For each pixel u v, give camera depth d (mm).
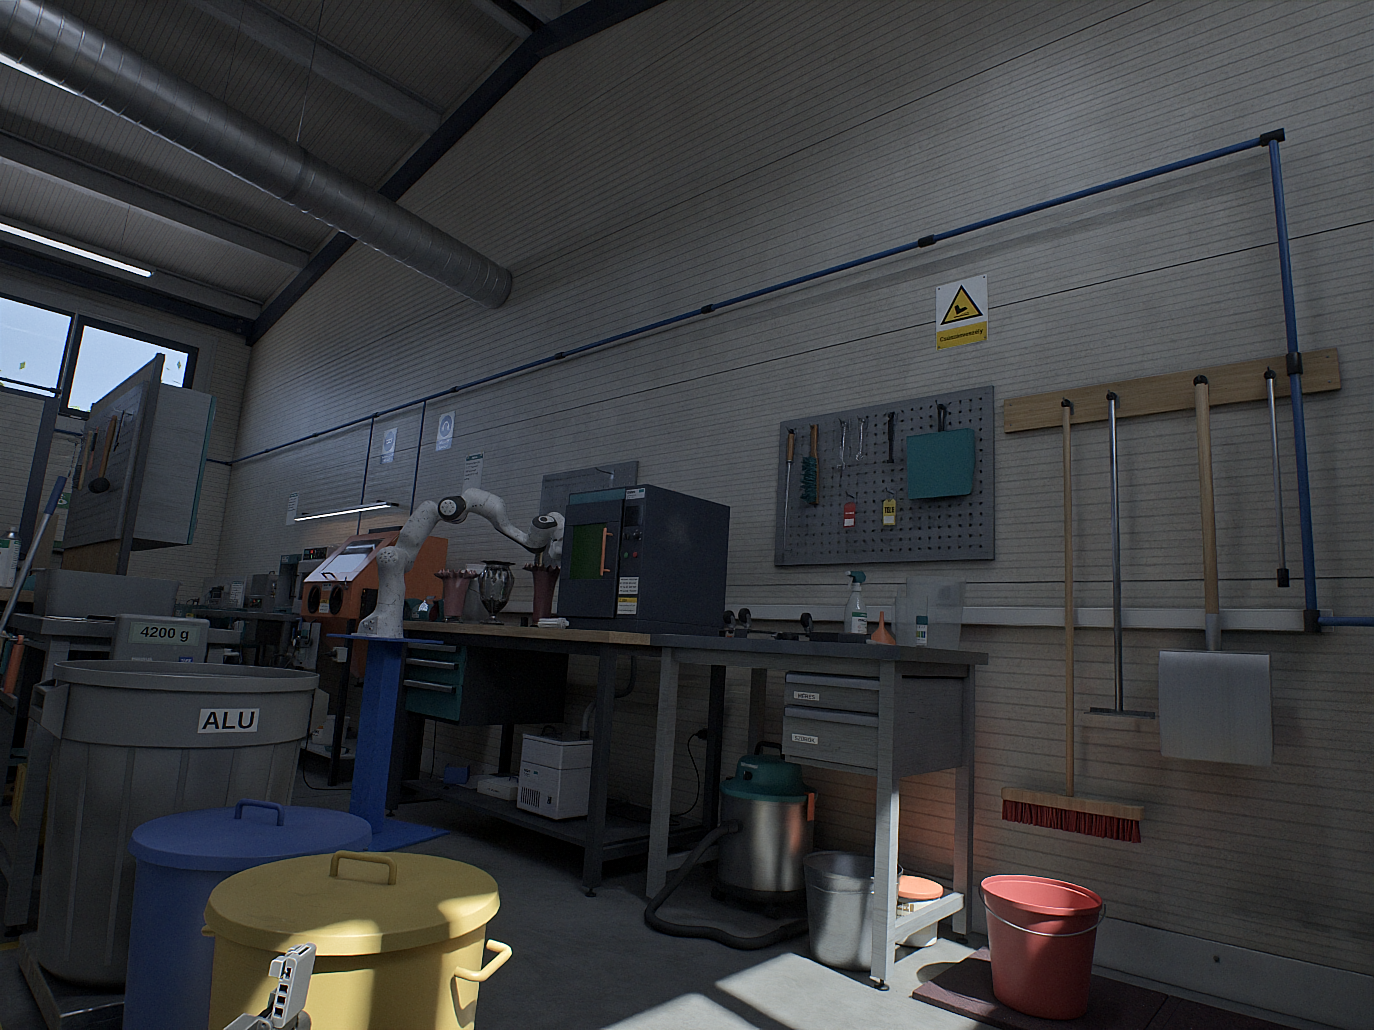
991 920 1967
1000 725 2574
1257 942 2023
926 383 2963
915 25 3262
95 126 5947
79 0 4953
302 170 3833
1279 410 2192
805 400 3330
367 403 6217
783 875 2566
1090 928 1846
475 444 5027
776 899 2542
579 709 3957
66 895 1552
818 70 3587
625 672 3781
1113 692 2366
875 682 2177
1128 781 2297
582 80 4909
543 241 4892
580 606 3081
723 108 3979
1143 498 2398
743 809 2619
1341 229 2154
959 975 2092
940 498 2830
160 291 7692
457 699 3387
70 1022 1440
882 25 3380
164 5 5064
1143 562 2369
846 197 3360
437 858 1358
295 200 3917
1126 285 2531
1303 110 2260
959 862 2436
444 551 4747
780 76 3746
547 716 3733
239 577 7185
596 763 2712
